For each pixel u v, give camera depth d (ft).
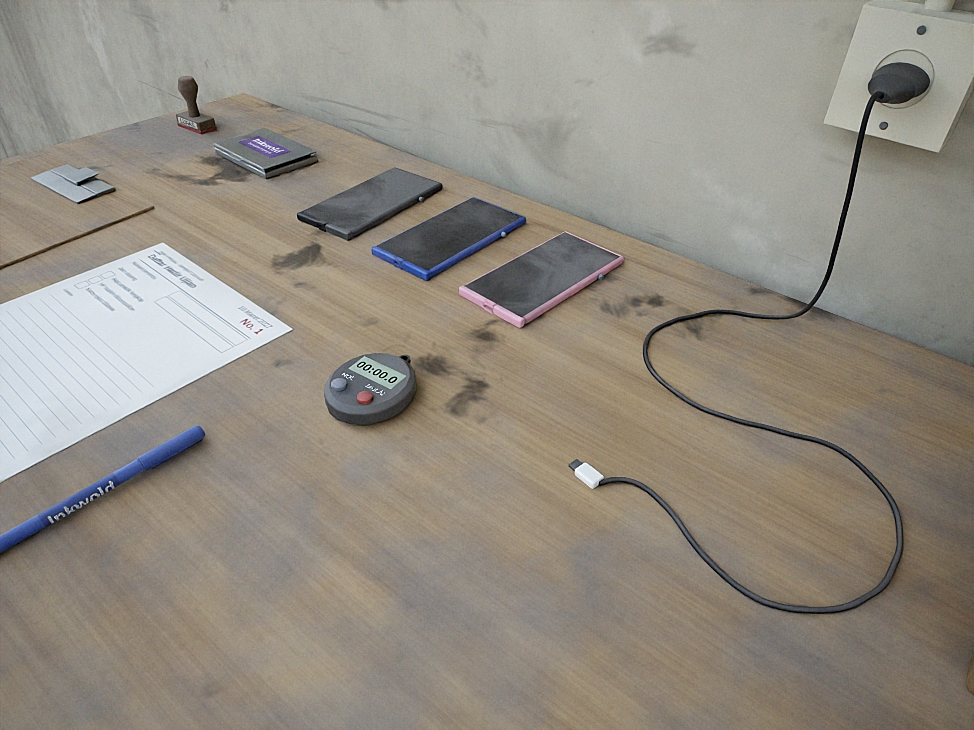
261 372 1.688
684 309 1.966
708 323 1.916
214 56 3.505
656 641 1.169
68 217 2.257
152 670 1.099
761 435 1.572
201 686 1.083
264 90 3.374
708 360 1.784
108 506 1.352
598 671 1.124
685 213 2.239
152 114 4.237
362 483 1.422
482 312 1.921
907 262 1.877
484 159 2.680
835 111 1.686
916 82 1.484
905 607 1.234
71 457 1.449
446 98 2.650
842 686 1.116
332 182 2.552
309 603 1.203
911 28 1.505
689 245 2.288
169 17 3.593
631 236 2.419
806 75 1.810
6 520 1.317
